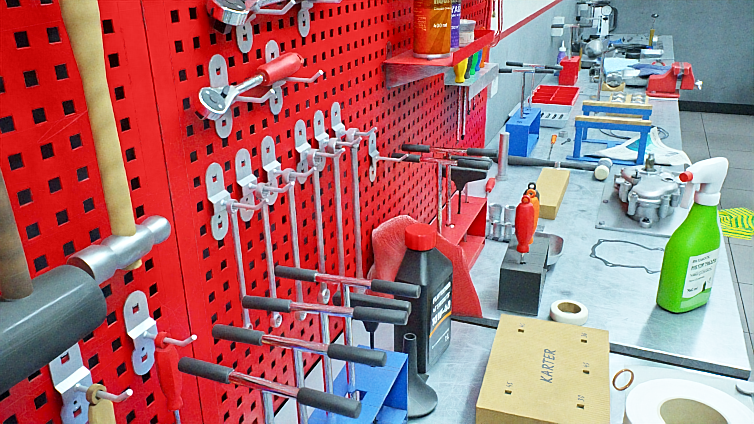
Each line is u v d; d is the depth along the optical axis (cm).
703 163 104.5
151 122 59.2
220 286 73.2
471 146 179.6
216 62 66.8
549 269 127.1
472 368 98.5
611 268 127.8
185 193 65.1
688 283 109.4
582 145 210.9
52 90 48.9
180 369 58.2
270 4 70.9
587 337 95.3
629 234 142.3
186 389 69.8
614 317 111.3
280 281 86.2
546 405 81.5
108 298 57.2
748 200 396.8
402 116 122.8
